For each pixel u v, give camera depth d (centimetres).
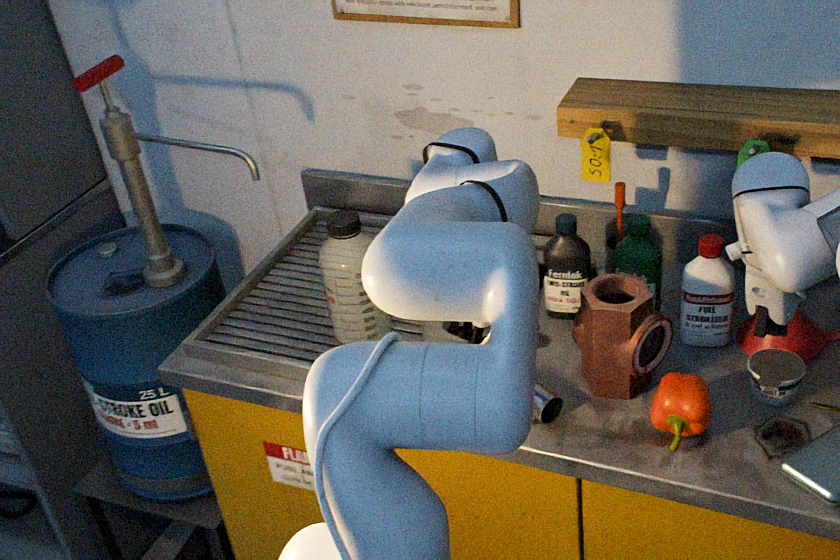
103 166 208.9
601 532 137.7
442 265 78.9
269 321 159.0
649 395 136.8
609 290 134.6
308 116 180.8
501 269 77.6
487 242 78.8
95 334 167.7
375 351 74.9
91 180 206.4
